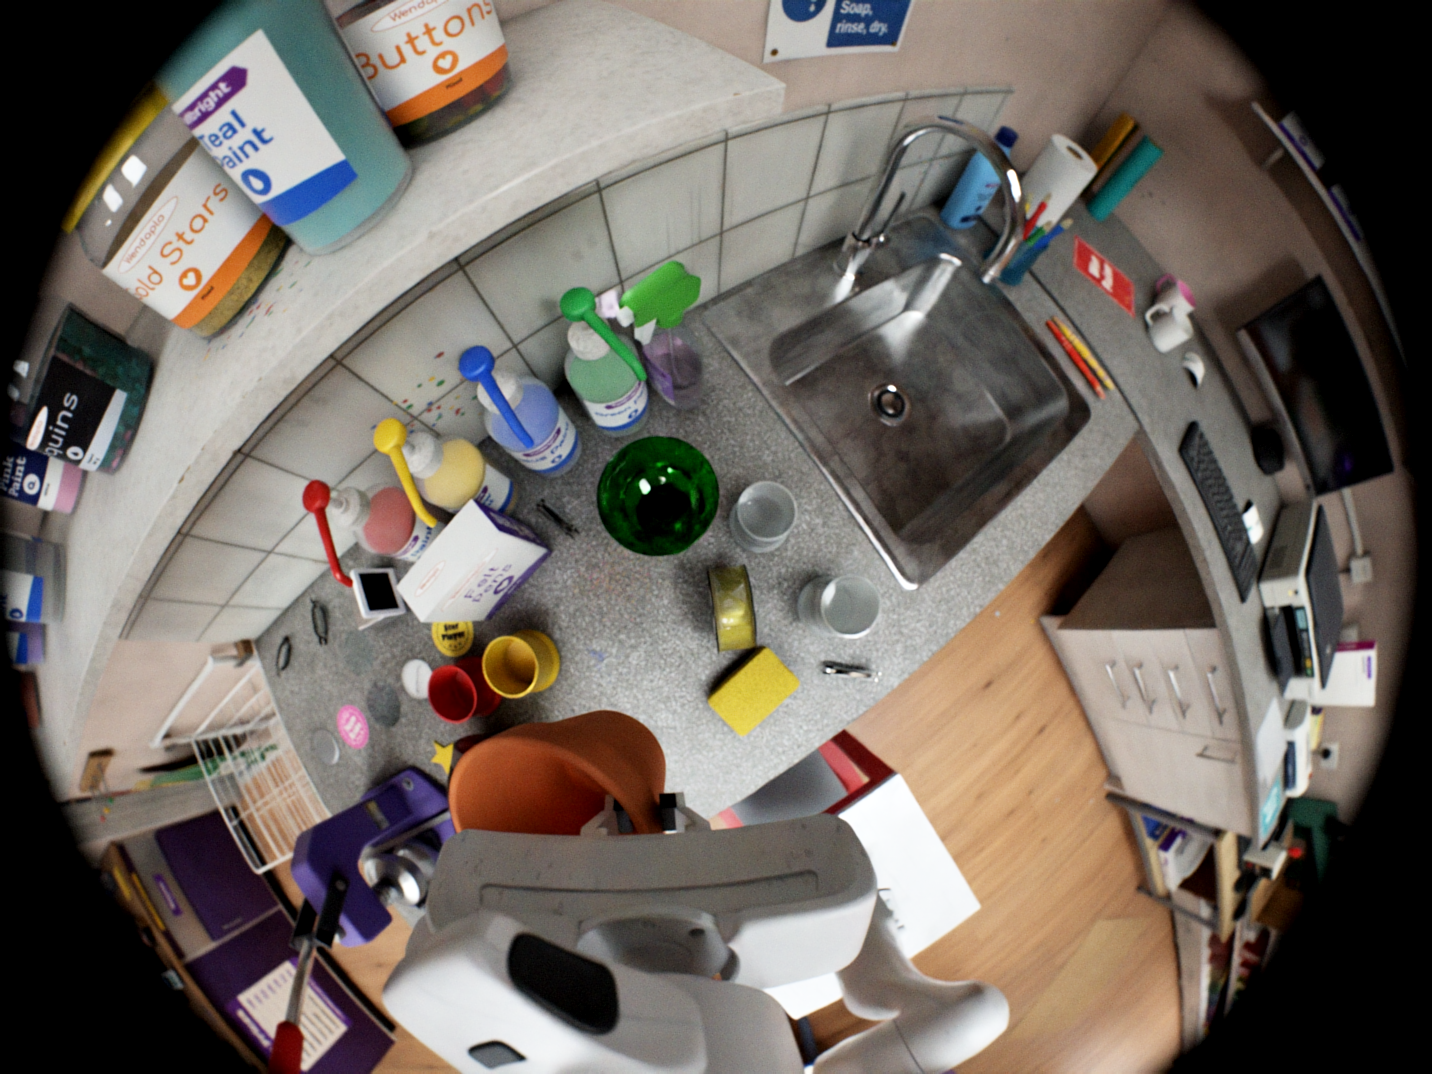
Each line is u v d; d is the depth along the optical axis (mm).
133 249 51
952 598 590
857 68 349
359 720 539
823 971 130
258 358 115
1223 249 529
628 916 125
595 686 563
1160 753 951
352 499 399
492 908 131
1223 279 578
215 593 395
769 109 153
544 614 578
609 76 142
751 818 1125
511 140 133
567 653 570
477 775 244
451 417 527
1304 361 386
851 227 681
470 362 366
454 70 106
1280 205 290
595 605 582
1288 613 523
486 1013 57
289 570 505
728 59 146
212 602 400
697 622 581
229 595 424
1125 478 1285
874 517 606
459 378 478
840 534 604
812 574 594
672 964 126
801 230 618
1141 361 683
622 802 211
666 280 410
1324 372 337
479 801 247
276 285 122
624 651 572
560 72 144
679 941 128
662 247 497
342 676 551
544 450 515
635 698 561
